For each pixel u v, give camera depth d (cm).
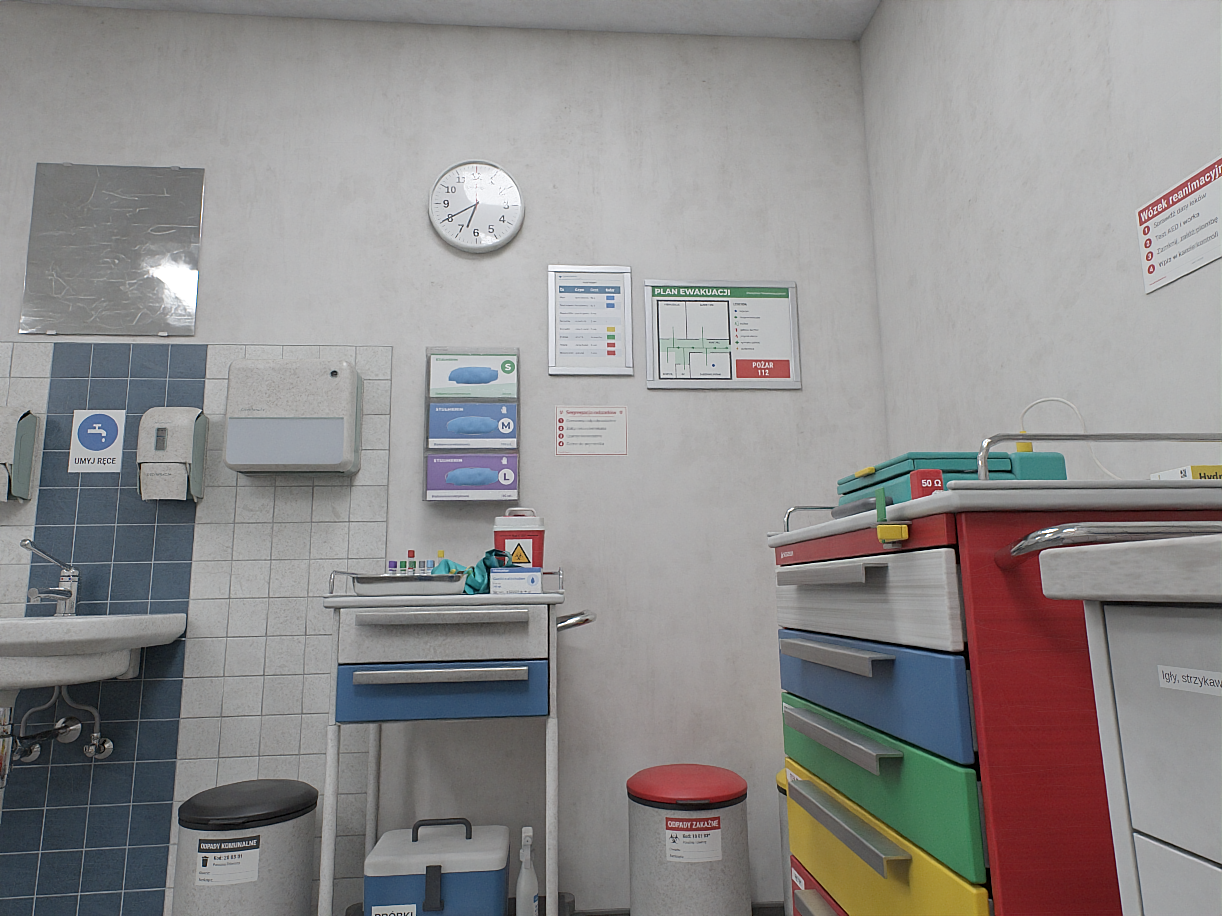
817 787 119.8
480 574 180.1
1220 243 115.7
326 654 206.2
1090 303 143.2
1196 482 81.2
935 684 83.3
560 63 240.6
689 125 240.4
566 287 228.1
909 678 89.3
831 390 229.7
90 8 231.9
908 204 215.1
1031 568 80.3
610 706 210.1
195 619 205.2
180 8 232.8
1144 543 49.4
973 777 78.1
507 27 241.2
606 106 239.3
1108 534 72.0
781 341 230.3
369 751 192.9
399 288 225.0
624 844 204.7
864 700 102.1
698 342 228.3
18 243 218.9
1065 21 150.6
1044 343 156.3
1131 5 133.9
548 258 229.9
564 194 233.6
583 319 226.9
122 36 231.2
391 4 231.6
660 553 218.0
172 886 194.6
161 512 209.1
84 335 216.1
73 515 207.3
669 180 236.9
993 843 75.7
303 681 204.8
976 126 181.2
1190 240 121.0
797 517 222.6
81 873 193.9
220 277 221.6
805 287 234.4
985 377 177.2
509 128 235.7
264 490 212.0
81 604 203.8
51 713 199.1
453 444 210.9
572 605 213.8
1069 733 77.8
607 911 201.3
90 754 193.4
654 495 220.6
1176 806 50.9
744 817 182.1
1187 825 50.1
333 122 231.8
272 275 222.8
